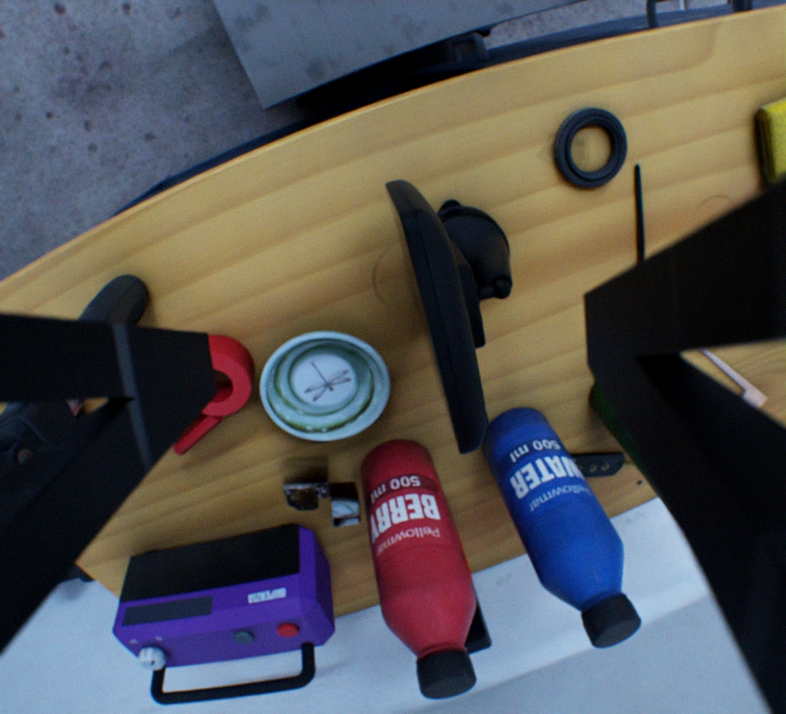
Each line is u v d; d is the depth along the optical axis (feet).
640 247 1.212
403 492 1.219
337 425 1.284
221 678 1.742
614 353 0.186
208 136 3.434
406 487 1.231
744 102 1.053
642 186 1.138
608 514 1.800
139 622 1.208
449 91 0.959
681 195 1.167
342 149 0.987
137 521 1.411
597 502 1.120
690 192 1.166
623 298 0.171
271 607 1.232
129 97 3.151
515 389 1.392
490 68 0.986
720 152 1.118
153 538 1.459
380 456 1.354
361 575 1.714
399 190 0.792
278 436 1.332
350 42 1.256
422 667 0.892
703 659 1.278
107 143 3.283
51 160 3.237
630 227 1.192
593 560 0.978
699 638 1.337
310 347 1.173
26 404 0.590
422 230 0.677
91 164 3.332
